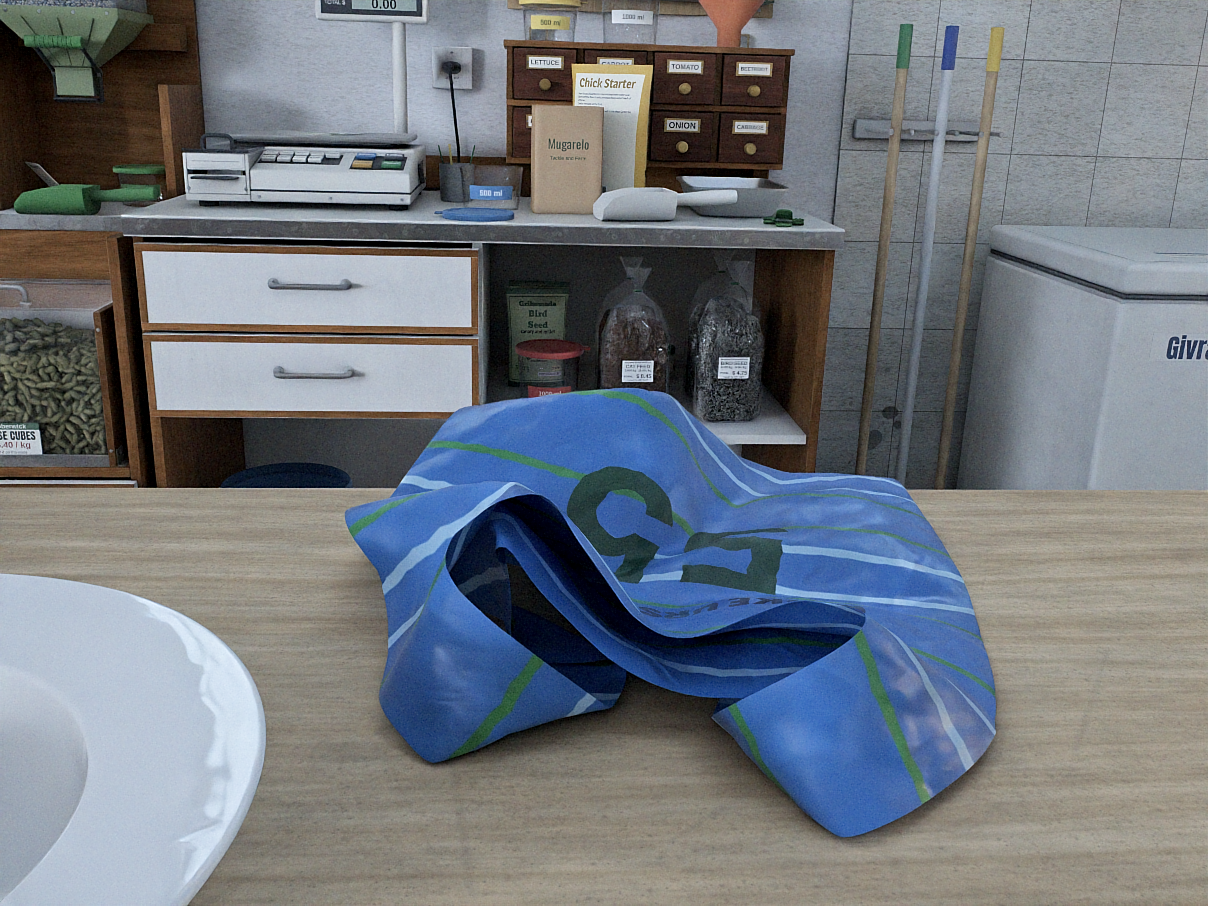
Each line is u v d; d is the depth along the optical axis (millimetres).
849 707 412
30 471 1951
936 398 2671
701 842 399
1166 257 2012
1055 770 448
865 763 408
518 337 2302
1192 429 2033
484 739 439
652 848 395
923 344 2628
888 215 2365
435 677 443
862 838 403
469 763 441
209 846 290
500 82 2394
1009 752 460
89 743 350
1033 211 2551
